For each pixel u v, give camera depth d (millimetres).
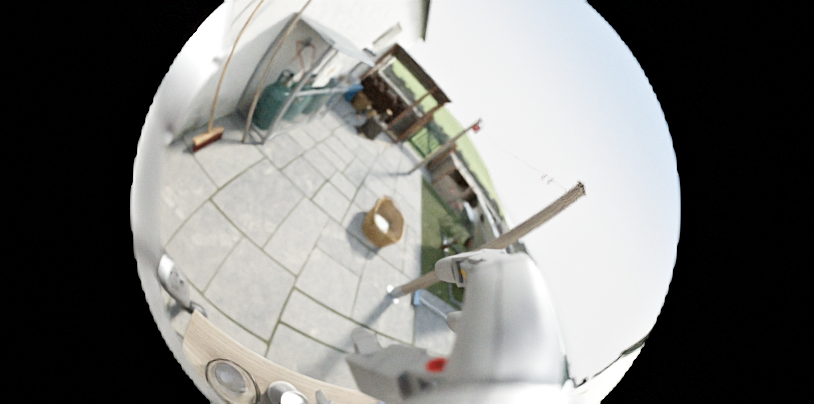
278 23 725
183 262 506
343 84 1881
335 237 1620
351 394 265
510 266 75
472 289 72
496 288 63
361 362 69
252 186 1160
